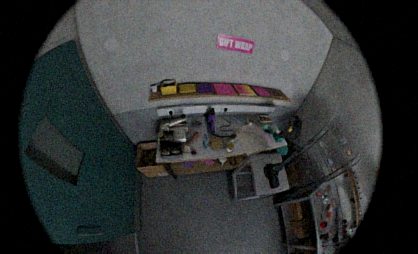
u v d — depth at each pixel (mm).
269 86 1062
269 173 956
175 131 1115
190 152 1043
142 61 709
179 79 929
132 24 419
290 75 909
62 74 242
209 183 1698
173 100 1116
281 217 1229
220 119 1335
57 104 266
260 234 1105
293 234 829
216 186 1667
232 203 1487
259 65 849
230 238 1123
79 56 345
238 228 1220
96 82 696
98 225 448
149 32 521
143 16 394
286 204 1201
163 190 1582
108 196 749
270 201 1452
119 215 805
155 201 1454
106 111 958
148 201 1438
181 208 1425
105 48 485
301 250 491
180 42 647
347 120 476
